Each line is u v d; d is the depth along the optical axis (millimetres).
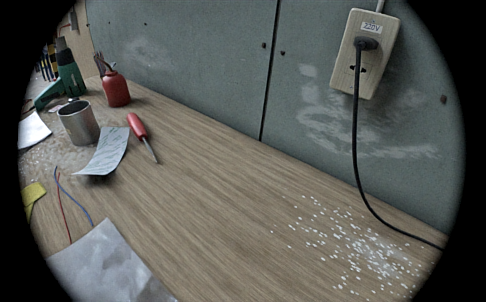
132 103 637
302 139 435
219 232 311
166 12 494
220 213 338
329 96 353
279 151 481
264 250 292
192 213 335
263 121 484
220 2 388
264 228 321
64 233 281
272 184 397
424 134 281
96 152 426
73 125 415
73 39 1094
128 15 605
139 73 742
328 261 282
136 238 292
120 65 815
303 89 378
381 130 323
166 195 360
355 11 236
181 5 452
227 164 434
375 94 303
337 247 299
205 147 477
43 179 361
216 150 470
